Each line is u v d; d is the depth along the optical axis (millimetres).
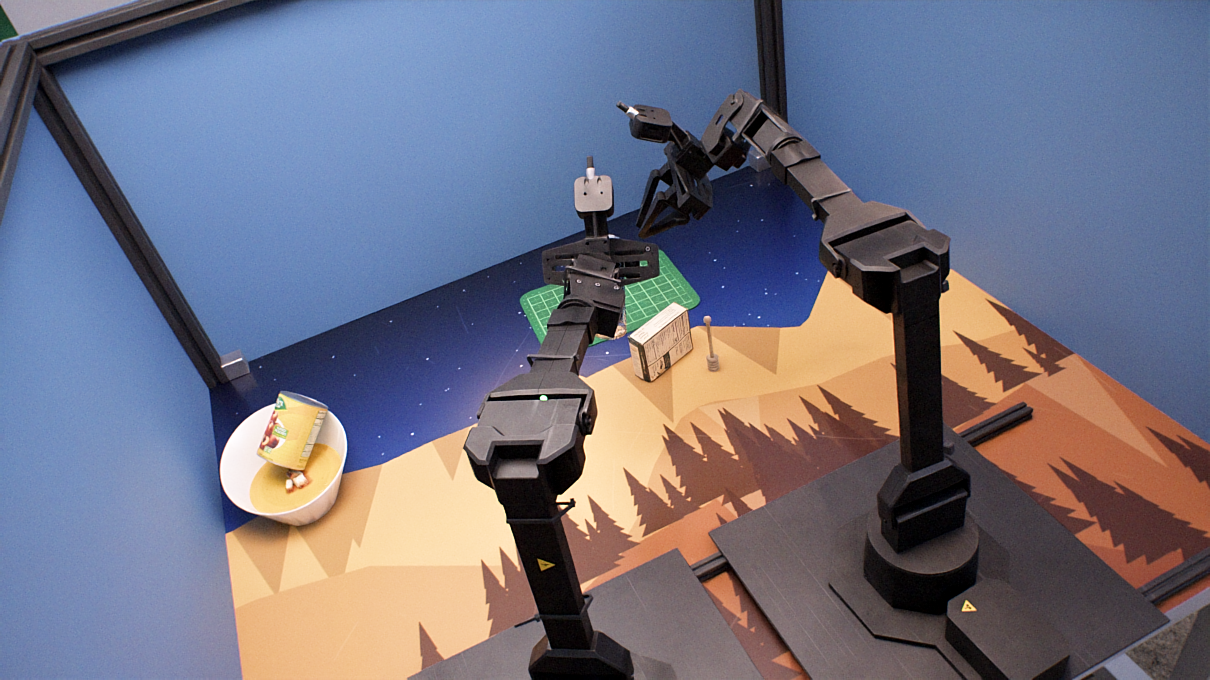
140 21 1319
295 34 1444
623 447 1375
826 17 1612
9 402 839
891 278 849
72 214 1286
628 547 1228
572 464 745
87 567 857
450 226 1744
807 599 1088
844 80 1638
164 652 954
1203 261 1086
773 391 1410
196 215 1536
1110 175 1165
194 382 1592
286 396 1351
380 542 1314
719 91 1825
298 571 1299
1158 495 1141
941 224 1539
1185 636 1741
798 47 1737
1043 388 1315
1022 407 1272
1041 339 1393
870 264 847
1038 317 1403
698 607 1106
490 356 1605
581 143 1762
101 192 1425
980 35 1281
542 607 840
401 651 1164
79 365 1062
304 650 1192
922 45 1404
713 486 1284
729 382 1444
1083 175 1207
